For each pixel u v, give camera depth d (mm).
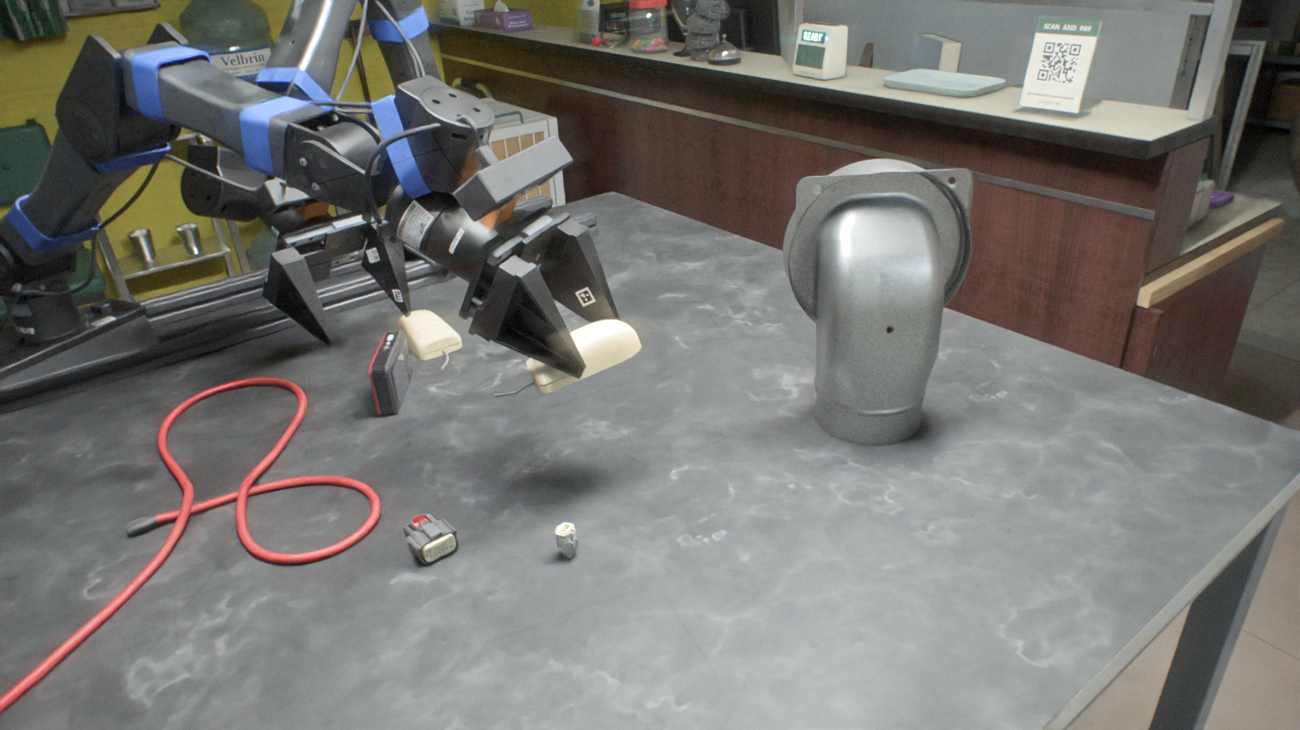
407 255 1289
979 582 627
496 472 783
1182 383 1722
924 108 1569
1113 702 1586
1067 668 554
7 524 752
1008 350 934
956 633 585
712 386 900
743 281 1141
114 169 801
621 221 1384
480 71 3133
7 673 599
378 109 649
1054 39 1406
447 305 1123
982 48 3155
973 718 525
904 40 3413
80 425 898
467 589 649
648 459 788
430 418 873
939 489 726
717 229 1326
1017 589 619
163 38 772
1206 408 813
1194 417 801
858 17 3556
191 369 999
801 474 755
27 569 697
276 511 748
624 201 1476
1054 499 706
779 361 940
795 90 1812
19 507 774
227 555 699
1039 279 1569
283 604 645
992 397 851
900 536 676
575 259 721
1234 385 2534
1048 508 696
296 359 1008
